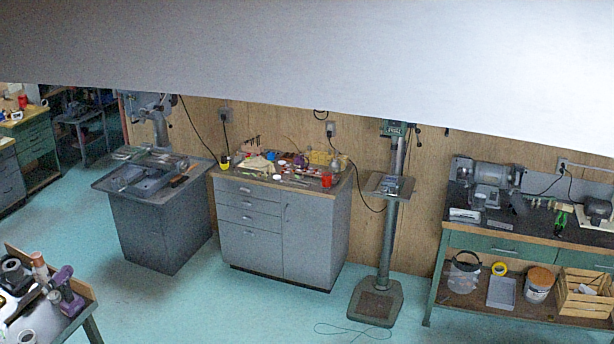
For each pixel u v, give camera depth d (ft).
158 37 1.168
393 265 11.051
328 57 1.025
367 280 10.663
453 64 0.926
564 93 0.855
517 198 8.709
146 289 10.364
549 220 7.900
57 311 5.781
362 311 9.650
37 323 5.485
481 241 7.946
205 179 11.756
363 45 0.982
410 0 0.899
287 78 1.086
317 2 0.974
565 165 8.199
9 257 6.781
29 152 13.867
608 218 7.707
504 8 0.830
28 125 13.621
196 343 8.876
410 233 10.464
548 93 0.870
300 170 9.808
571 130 0.881
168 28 1.144
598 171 8.088
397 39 0.948
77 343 8.474
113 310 9.582
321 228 9.352
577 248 7.174
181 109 11.313
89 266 11.013
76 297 5.854
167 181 10.466
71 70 1.350
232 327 9.371
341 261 10.748
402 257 10.847
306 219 9.389
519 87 0.891
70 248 11.683
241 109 10.651
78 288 6.129
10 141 12.528
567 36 0.800
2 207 12.614
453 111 0.973
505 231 7.619
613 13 0.735
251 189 9.571
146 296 10.132
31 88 15.090
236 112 10.740
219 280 10.821
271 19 1.032
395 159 8.849
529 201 8.497
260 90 1.128
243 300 10.187
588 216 7.734
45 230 12.427
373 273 11.127
